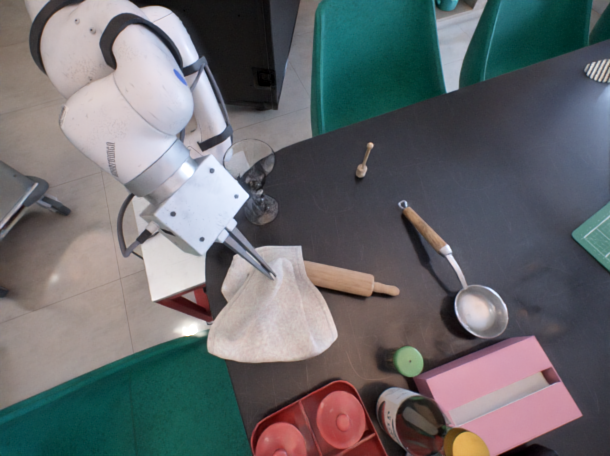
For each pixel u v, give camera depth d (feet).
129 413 2.424
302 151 2.370
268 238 2.071
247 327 1.805
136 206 2.701
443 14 6.359
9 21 6.713
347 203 2.187
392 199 2.205
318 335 1.811
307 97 5.889
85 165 5.194
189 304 2.983
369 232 2.097
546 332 1.842
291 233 2.088
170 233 1.109
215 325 1.765
